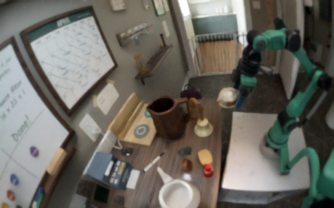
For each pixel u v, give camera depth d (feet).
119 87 2.315
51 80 1.076
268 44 0.667
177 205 1.064
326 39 3.472
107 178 1.277
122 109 2.141
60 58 1.170
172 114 1.490
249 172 1.409
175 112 1.517
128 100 2.308
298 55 0.691
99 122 1.826
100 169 1.307
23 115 0.725
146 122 2.156
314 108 0.770
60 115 1.174
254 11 4.277
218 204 2.543
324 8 2.222
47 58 0.996
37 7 0.690
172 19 5.611
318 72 0.638
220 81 6.761
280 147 1.246
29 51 0.745
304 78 4.703
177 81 5.723
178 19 5.666
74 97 1.397
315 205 0.202
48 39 0.961
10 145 0.514
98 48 1.768
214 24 11.260
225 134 4.263
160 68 4.086
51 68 1.064
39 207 0.500
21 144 0.648
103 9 1.781
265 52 5.404
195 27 12.039
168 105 1.785
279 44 0.641
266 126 1.850
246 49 0.794
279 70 5.966
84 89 1.555
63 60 1.215
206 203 1.017
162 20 4.404
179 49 6.377
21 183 0.492
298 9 2.052
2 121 0.468
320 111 2.955
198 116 2.022
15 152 0.553
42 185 0.729
